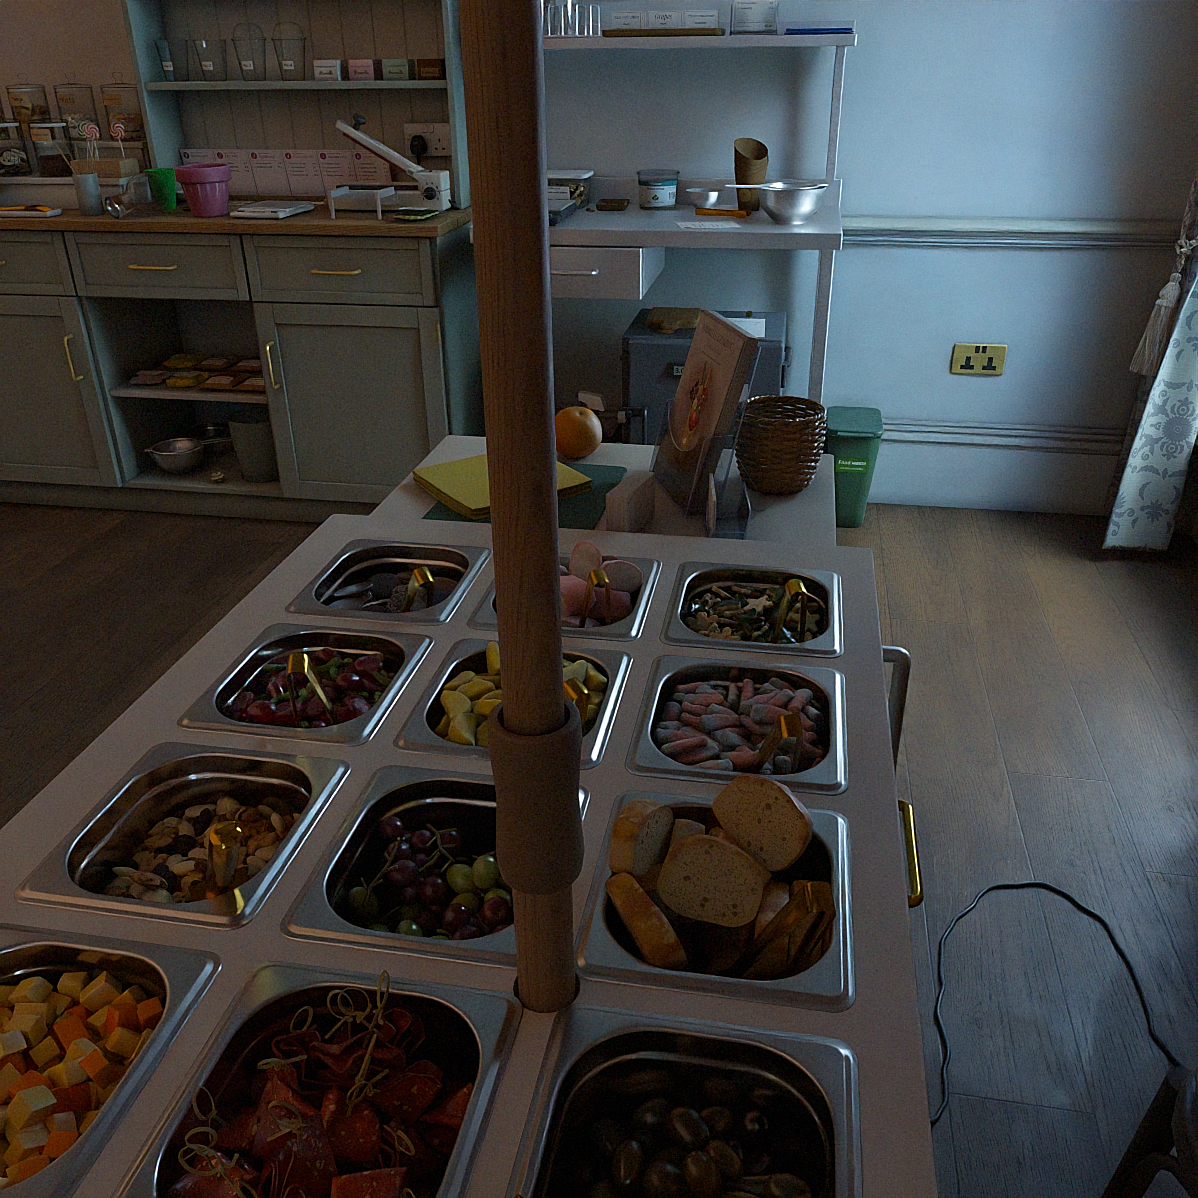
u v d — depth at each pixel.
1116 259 2.927
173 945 0.630
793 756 0.775
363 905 0.688
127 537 3.155
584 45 2.677
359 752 0.802
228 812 0.777
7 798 2.048
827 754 0.789
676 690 0.890
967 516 3.231
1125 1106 1.428
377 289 2.828
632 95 2.961
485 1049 0.557
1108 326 3.008
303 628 0.968
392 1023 0.592
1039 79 2.769
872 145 2.909
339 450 3.064
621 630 0.959
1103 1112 1.421
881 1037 0.566
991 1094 1.447
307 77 3.047
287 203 2.927
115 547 3.091
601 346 3.297
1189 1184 0.884
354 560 1.123
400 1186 0.485
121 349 3.186
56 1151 0.519
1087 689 2.355
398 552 1.138
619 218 2.780
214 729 0.830
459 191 2.946
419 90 3.008
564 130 3.034
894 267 3.040
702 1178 0.521
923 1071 0.548
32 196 3.059
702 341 1.277
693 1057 0.572
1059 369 3.084
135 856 0.754
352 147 3.112
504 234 0.401
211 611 2.729
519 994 0.595
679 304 3.196
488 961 0.615
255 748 0.808
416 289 2.809
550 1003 0.584
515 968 0.611
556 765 0.506
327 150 3.076
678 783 0.764
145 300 3.284
